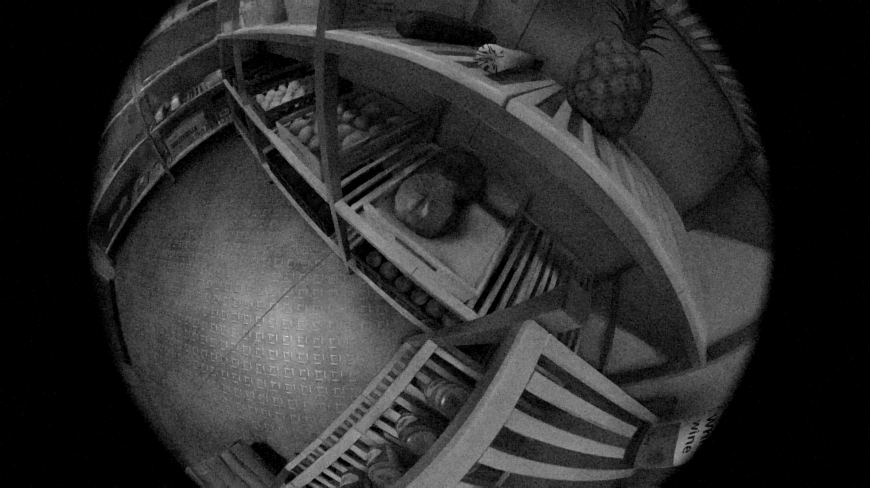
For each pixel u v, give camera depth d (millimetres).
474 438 96
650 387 181
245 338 658
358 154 466
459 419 120
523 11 291
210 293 672
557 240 659
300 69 832
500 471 282
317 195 832
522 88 172
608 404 188
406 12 157
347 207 506
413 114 670
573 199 558
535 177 602
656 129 268
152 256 512
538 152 152
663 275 119
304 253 976
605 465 113
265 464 264
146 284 408
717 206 168
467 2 338
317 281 929
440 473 76
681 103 170
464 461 84
